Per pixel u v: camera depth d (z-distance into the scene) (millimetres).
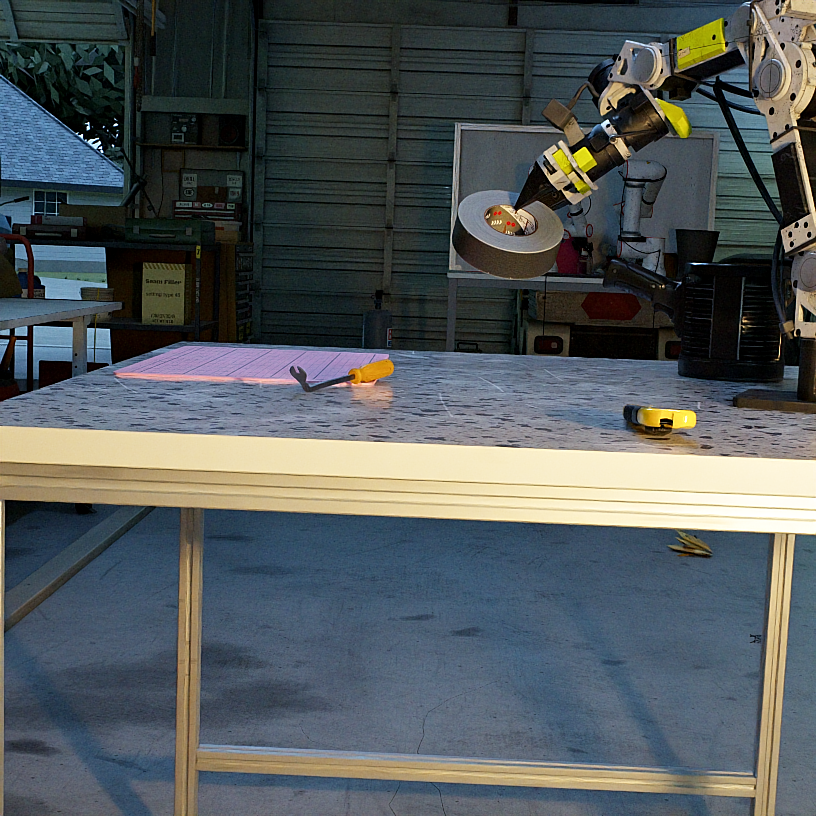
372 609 3853
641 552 4746
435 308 12585
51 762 2636
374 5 12313
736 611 3988
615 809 2516
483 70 12321
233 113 12439
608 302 9022
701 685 3276
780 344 1786
